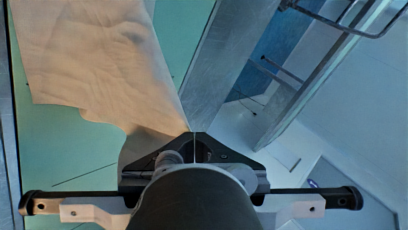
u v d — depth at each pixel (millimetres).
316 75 1683
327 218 3394
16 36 226
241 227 60
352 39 1720
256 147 2148
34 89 269
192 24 390
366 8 1419
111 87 249
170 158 112
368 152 2897
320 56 3085
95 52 262
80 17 251
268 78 3356
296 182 2075
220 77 597
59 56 262
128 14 251
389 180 2797
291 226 1600
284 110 1898
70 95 279
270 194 109
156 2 311
